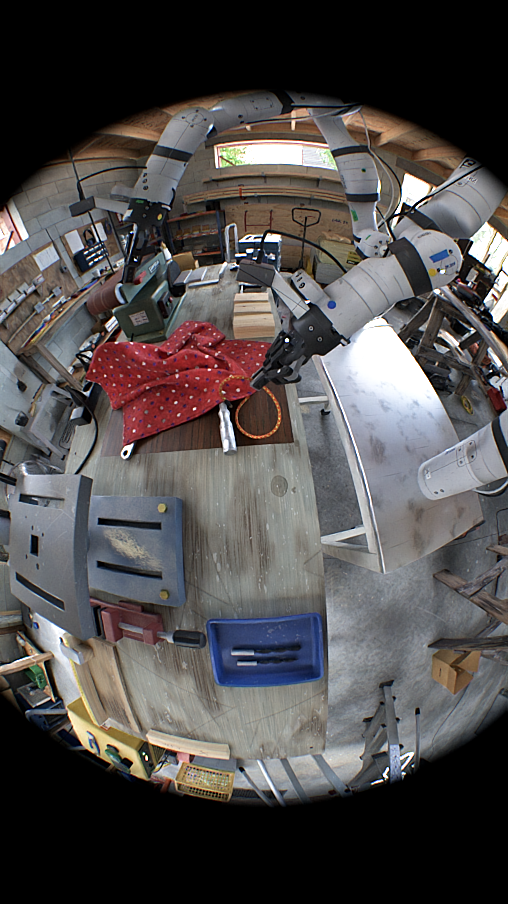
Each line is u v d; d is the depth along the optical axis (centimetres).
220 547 32.0
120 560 27.3
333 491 119.5
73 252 86.5
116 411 43.9
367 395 43.3
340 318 19.6
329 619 87.4
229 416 42.3
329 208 153.1
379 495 33.9
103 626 19.5
